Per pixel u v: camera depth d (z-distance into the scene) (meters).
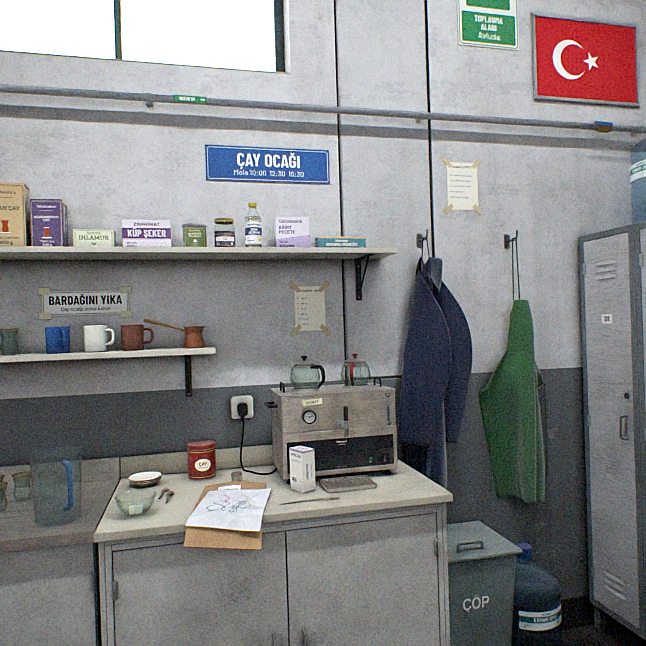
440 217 2.344
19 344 1.957
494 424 2.397
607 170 2.544
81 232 1.914
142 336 1.953
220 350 2.123
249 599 1.596
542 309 2.460
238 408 2.071
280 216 2.181
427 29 2.341
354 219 2.253
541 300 2.459
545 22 2.463
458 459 2.359
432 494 1.722
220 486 1.850
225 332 2.128
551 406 2.469
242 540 1.513
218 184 2.124
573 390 2.496
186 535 1.500
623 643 2.362
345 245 2.155
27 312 1.963
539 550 2.451
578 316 2.504
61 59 1.993
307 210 2.207
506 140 2.420
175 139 2.087
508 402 2.371
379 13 2.283
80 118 2.007
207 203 2.114
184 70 2.095
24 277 1.961
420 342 2.208
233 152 2.135
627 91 2.565
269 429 2.167
